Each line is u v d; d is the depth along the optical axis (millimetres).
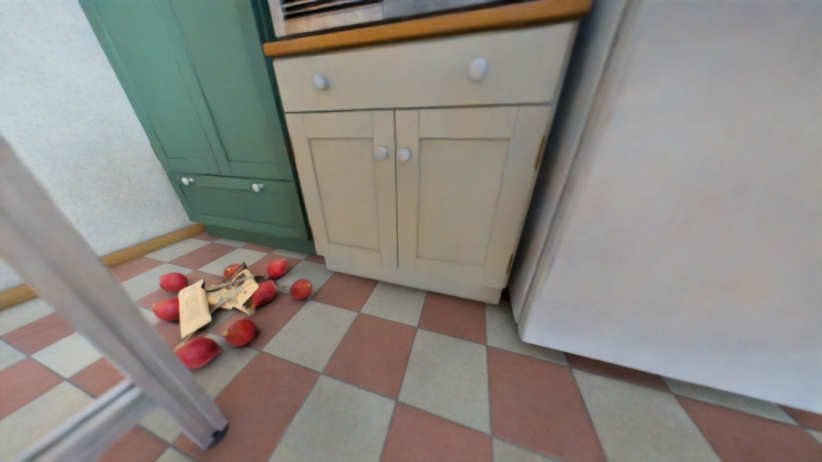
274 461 384
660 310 408
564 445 399
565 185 420
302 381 505
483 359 548
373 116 522
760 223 312
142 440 412
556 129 486
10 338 619
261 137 753
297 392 484
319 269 904
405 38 440
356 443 405
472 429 422
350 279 842
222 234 1159
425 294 762
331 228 734
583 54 402
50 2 734
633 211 353
